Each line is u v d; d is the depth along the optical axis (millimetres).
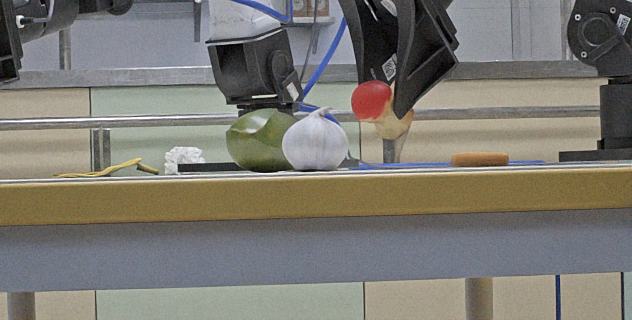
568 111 4345
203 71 4512
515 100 4620
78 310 4488
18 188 921
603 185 956
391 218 1009
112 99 4502
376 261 1008
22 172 4475
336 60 10555
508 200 950
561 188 954
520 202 951
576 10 1546
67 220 924
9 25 1572
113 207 926
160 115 4235
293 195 937
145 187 928
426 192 945
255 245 1000
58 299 4483
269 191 936
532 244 1018
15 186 921
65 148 4487
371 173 945
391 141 4543
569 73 4621
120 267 991
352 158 2021
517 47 10671
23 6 1621
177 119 4236
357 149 4572
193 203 931
